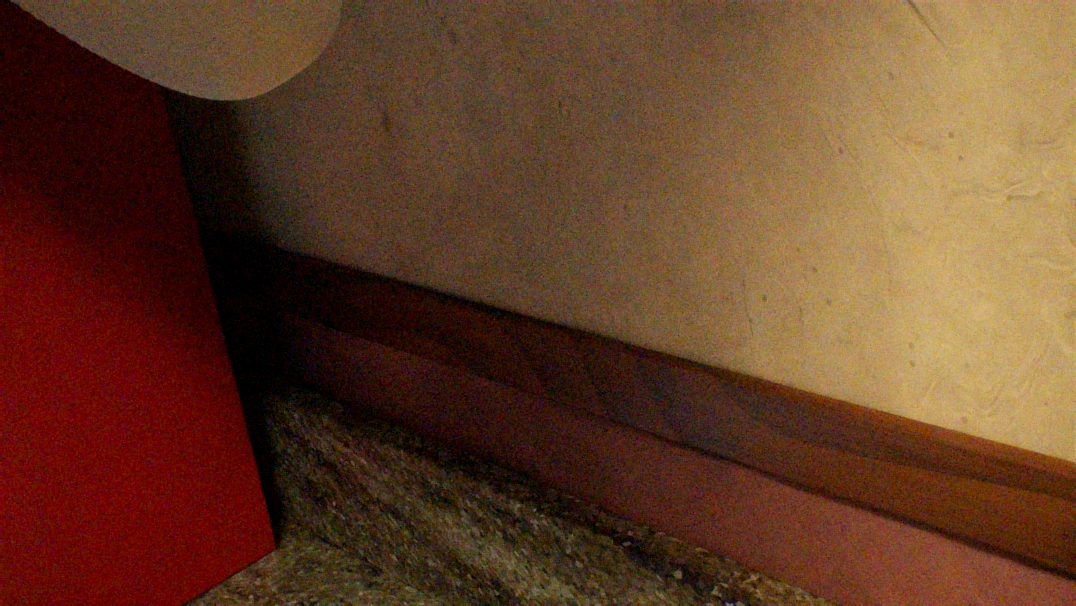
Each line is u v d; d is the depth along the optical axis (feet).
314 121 2.697
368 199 2.634
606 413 2.229
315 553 3.012
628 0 1.935
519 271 2.332
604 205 2.109
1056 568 1.656
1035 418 1.639
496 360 2.427
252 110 2.875
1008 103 1.538
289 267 2.917
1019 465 1.647
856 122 1.700
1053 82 1.492
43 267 2.680
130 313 2.792
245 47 0.446
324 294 2.837
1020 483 1.654
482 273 2.418
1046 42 1.484
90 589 2.820
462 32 2.248
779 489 1.998
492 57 2.208
